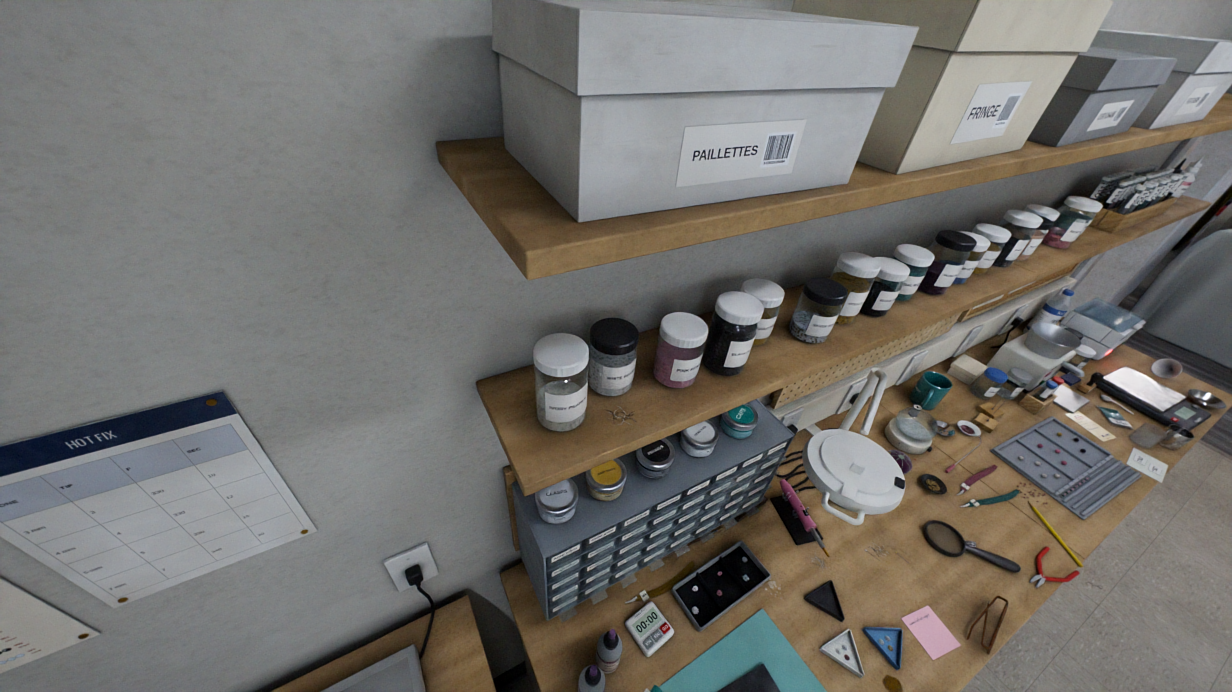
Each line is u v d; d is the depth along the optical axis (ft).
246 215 1.245
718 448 2.793
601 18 0.746
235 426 1.576
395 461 2.056
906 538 3.424
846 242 2.838
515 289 1.825
